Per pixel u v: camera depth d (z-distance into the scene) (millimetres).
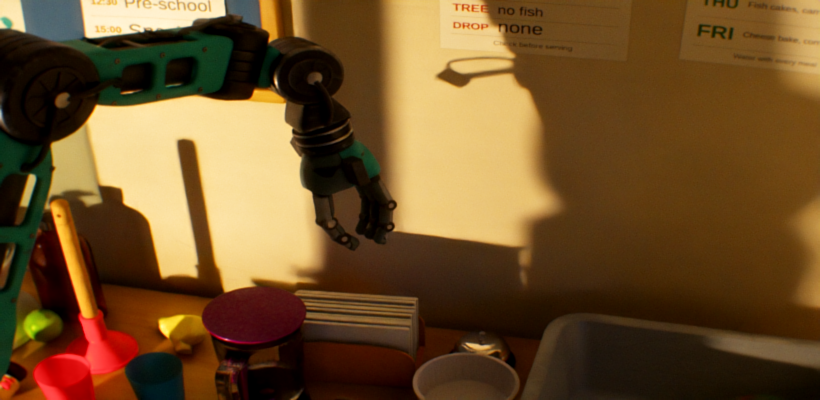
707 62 1225
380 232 1185
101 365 1473
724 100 1250
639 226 1390
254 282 1610
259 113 1413
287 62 1055
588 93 1286
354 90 1358
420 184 1427
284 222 1522
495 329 1560
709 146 1293
